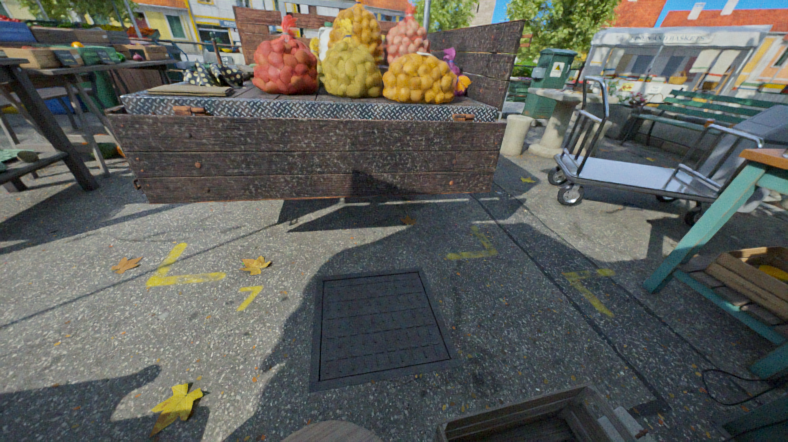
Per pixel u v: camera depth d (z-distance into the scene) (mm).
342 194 1283
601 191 2601
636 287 1487
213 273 1380
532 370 1050
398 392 952
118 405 867
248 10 2262
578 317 1285
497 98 1296
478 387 984
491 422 770
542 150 3449
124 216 1757
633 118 4244
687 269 1295
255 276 1380
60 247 1472
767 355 1056
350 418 876
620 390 1006
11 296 1189
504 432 861
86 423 822
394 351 1086
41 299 1185
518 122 3179
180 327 1113
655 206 2389
